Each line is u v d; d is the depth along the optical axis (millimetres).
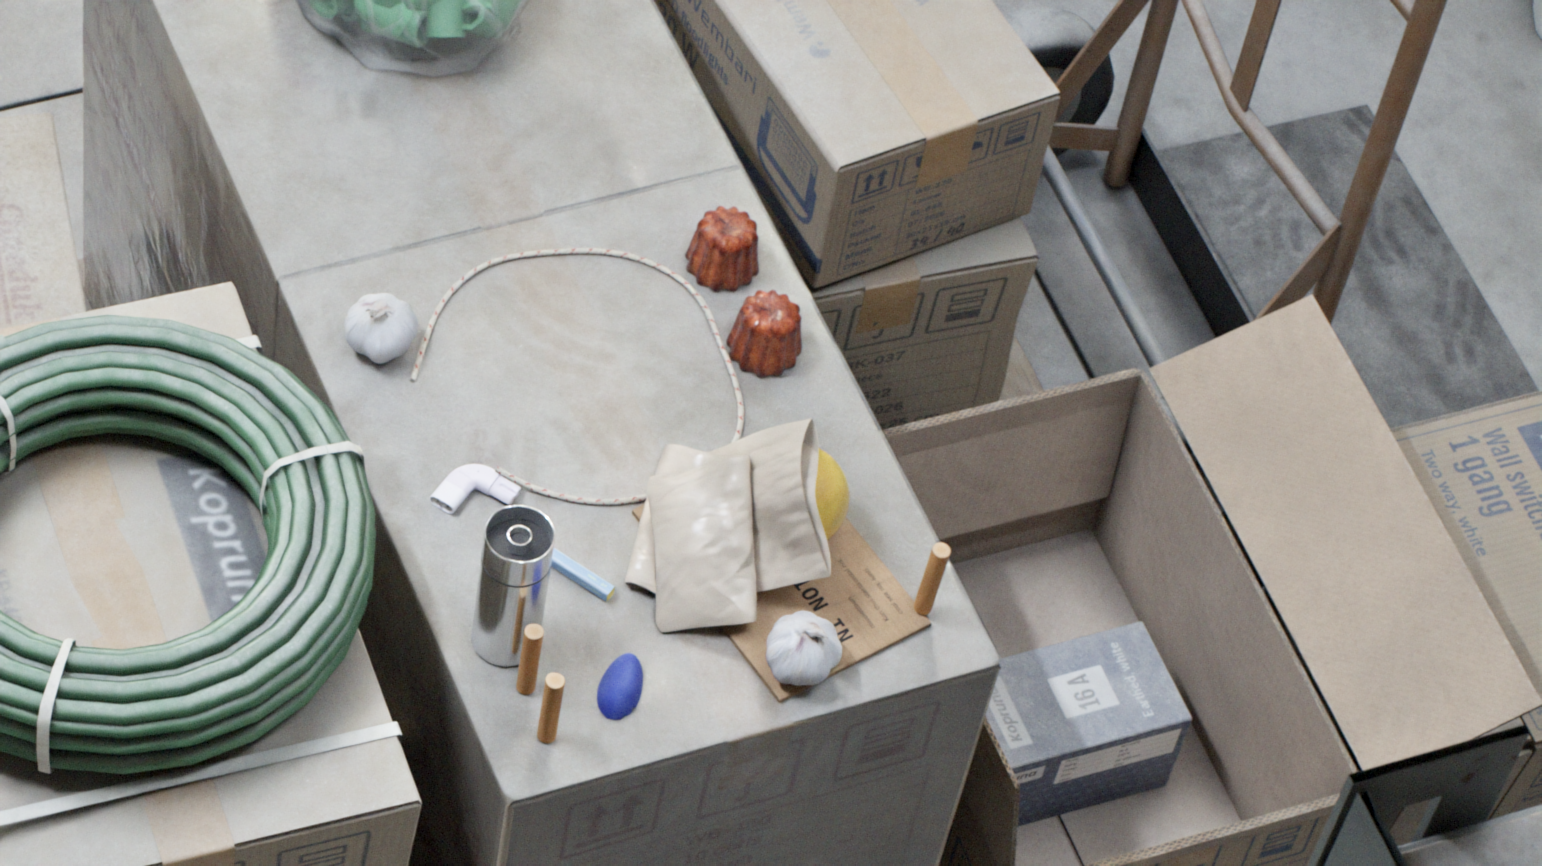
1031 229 3887
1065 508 3499
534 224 2999
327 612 2661
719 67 3361
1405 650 3195
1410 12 3261
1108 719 3319
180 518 2786
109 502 2791
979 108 3264
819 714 2788
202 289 2888
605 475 2884
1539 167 3960
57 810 2663
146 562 2767
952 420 3327
